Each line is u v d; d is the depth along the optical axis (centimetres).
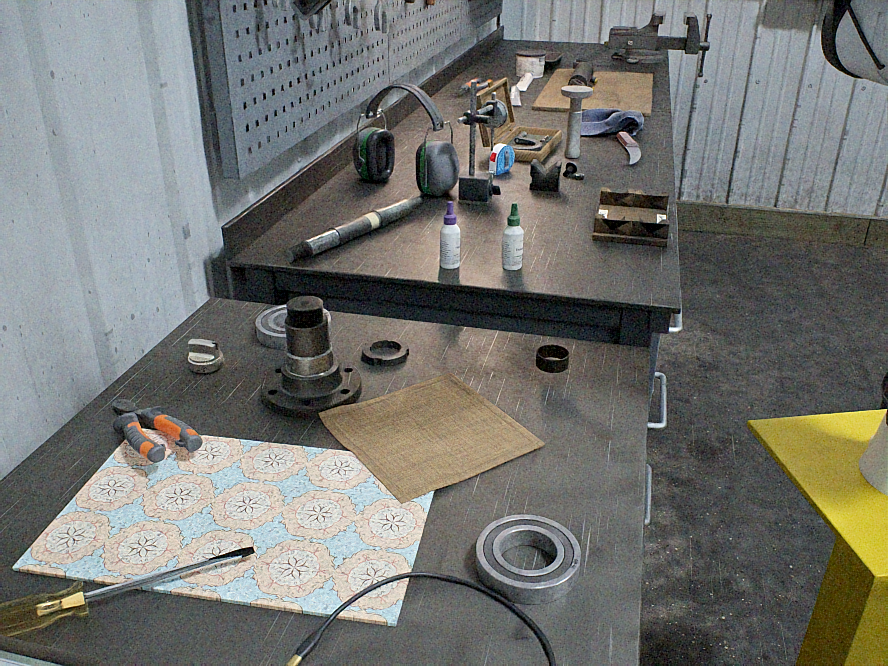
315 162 163.2
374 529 80.6
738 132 373.4
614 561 77.4
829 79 354.3
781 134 369.8
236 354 113.0
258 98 135.3
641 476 89.1
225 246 131.6
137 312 117.9
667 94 254.4
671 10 356.7
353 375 105.0
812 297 331.0
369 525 81.2
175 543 78.6
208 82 129.7
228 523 81.3
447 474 88.6
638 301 119.6
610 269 130.2
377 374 108.3
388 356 110.3
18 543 79.1
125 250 113.2
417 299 131.8
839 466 114.9
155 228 120.6
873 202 374.0
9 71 88.7
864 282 344.8
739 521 209.3
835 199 377.5
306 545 78.5
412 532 80.3
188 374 108.1
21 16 89.1
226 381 106.5
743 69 360.9
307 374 99.8
